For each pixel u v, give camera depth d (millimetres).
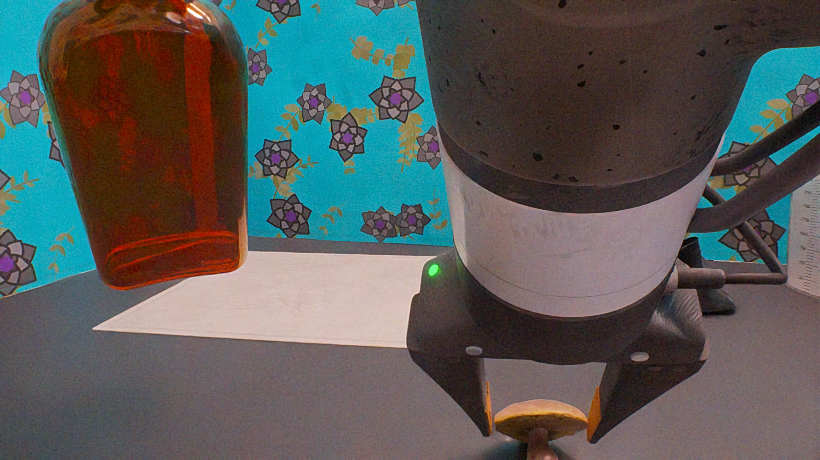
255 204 954
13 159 614
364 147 880
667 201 99
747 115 724
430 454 316
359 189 896
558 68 75
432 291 190
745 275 159
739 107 726
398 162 874
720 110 86
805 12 66
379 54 846
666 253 118
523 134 88
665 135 84
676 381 199
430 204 873
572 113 80
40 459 305
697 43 71
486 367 432
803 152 88
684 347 166
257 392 391
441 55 90
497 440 329
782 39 73
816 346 460
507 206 105
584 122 81
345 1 840
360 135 877
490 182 104
